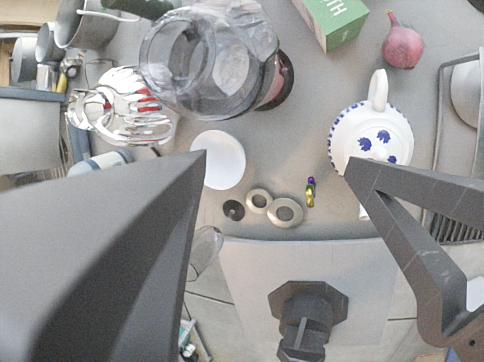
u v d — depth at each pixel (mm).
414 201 58
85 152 573
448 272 50
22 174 1659
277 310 513
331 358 1599
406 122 308
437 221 387
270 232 508
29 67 533
